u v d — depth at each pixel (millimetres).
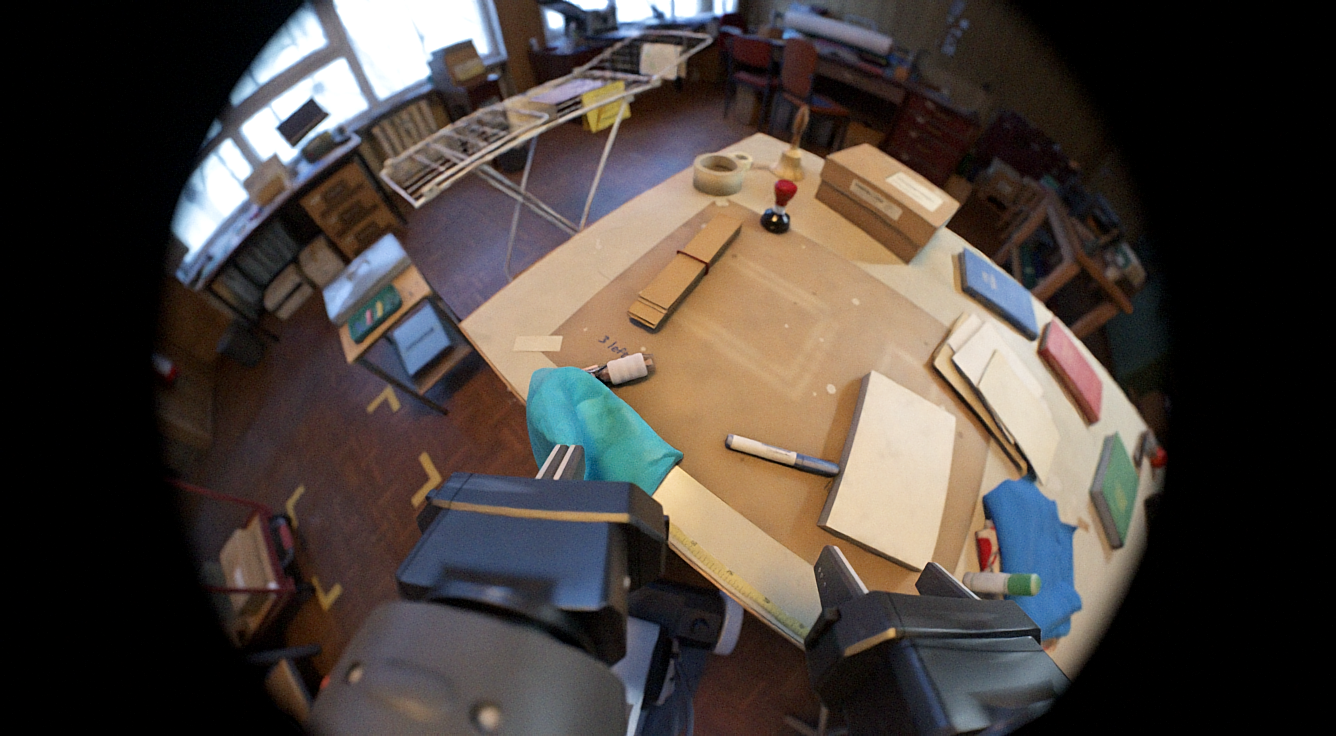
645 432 319
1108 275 628
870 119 1970
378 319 712
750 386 374
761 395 369
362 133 1592
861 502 285
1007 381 347
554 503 119
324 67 1001
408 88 1621
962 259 494
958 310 439
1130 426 305
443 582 74
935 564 138
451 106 1983
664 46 973
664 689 331
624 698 64
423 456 1064
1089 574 203
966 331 401
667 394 370
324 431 1092
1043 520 237
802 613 256
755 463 331
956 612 79
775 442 342
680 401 366
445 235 1710
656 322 393
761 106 2280
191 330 963
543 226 1683
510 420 1143
